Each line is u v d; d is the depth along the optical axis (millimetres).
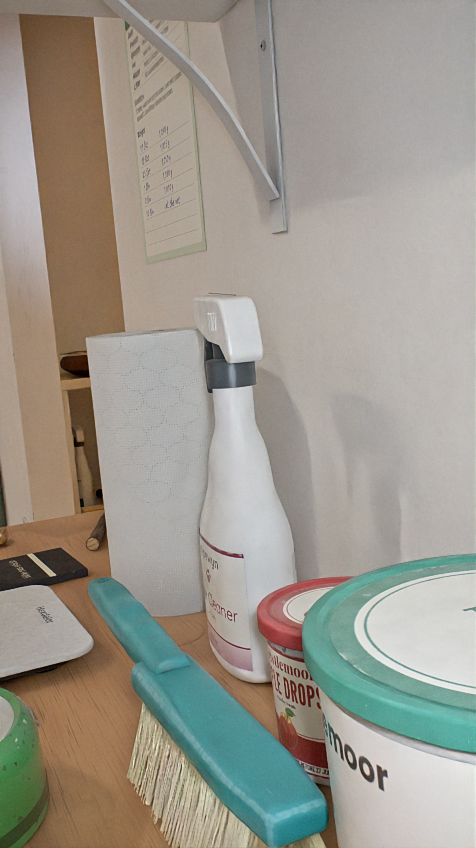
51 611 666
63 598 749
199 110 795
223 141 752
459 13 441
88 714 528
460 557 351
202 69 775
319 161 598
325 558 672
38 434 2306
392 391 549
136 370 655
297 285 655
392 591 322
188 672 433
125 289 1122
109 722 515
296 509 711
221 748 360
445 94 460
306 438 676
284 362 695
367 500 598
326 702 273
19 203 2223
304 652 280
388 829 250
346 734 260
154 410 658
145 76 926
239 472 546
